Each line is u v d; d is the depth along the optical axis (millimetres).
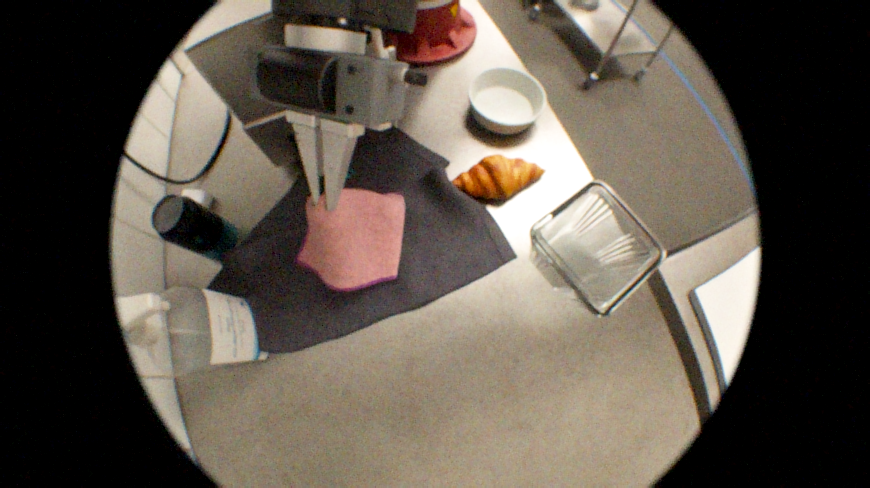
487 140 426
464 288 357
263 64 181
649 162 1467
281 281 344
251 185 404
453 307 349
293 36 174
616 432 301
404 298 345
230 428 302
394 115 217
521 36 1776
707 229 1344
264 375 323
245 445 297
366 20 174
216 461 287
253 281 341
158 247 360
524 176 375
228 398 313
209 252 335
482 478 290
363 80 178
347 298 348
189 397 311
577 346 334
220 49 220
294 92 182
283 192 400
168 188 405
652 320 342
